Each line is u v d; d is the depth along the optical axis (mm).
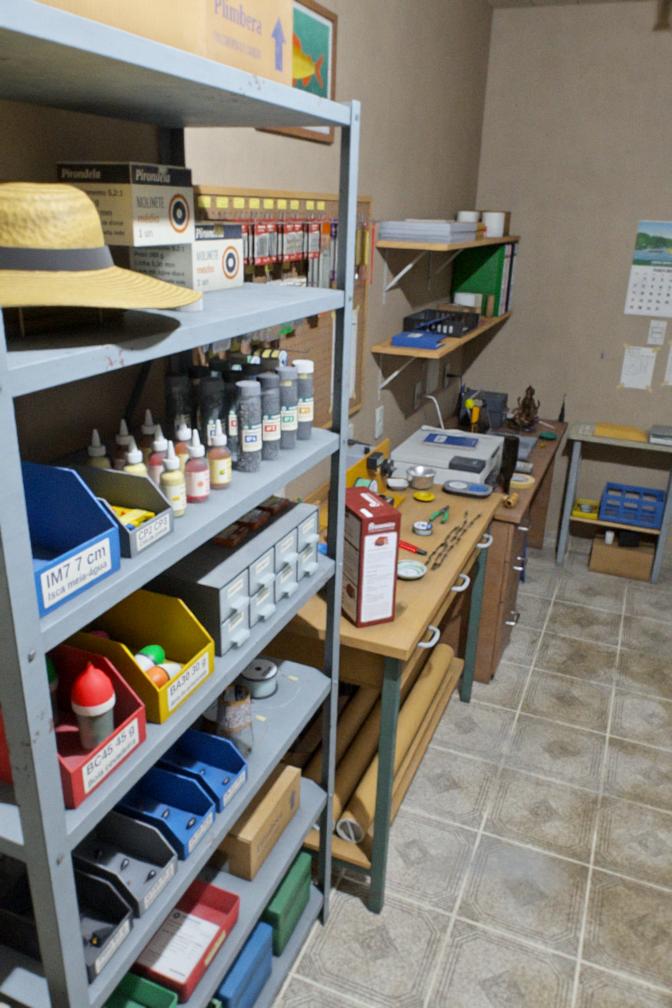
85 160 1309
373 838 1977
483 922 2052
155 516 1062
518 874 2206
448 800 2477
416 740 2457
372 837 2100
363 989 1864
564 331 3988
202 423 1306
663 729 2852
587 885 2176
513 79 3695
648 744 2768
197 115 1247
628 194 3669
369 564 1749
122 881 1130
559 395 4106
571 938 2013
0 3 627
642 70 3481
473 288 3704
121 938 1099
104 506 963
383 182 2656
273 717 1608
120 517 1040
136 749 1054
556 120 3682
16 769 838
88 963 1032
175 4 894
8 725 817
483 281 3675
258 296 1308
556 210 3814
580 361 4007
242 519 1448
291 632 1895
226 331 1055
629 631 3520
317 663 1896
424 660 2840
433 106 3031
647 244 3703
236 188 1727
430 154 3098
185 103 1098
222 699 1418
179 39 911
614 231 3745
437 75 3013
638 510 3890
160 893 1188
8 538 733
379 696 2640
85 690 998
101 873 1145
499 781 2566
